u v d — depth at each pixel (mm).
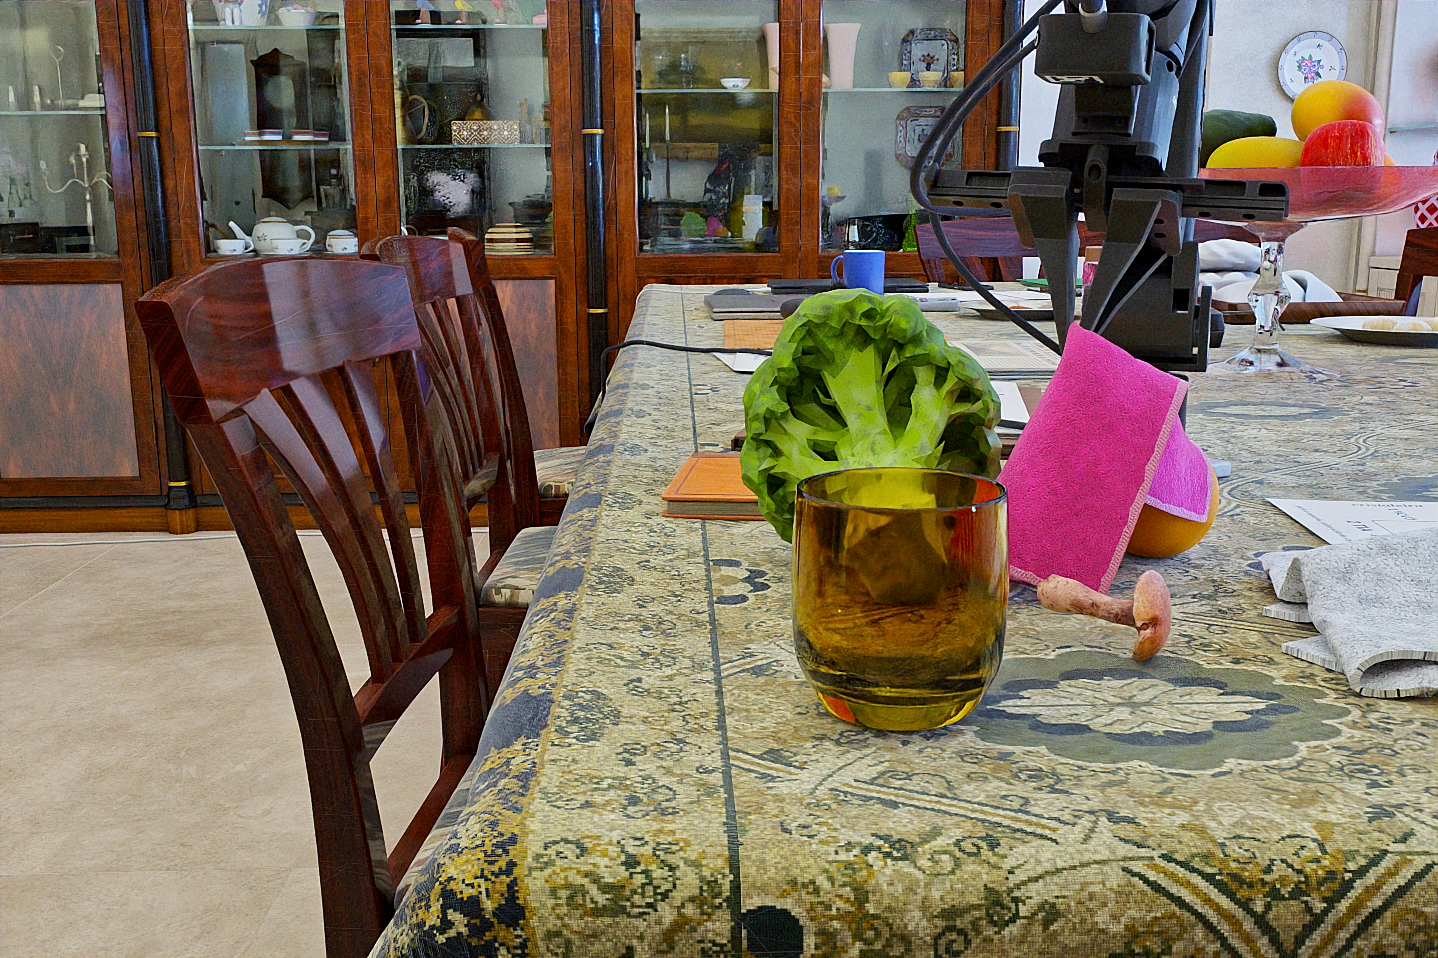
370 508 1112
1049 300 2484
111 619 3190
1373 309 2055
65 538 3976
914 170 817
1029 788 434
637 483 908
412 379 1268
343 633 3072
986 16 3825
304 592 920
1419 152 4181
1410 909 384
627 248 3929
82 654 2941
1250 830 400
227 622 3160
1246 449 1035
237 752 2406
